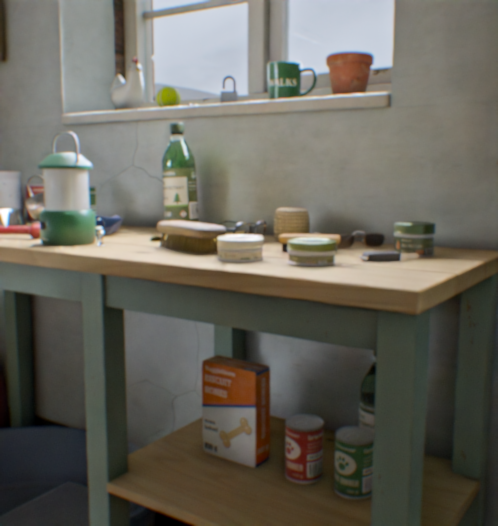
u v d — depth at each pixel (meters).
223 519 1.074
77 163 1.227
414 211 1.296
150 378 1.768
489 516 1.288
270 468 1.261
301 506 1.117
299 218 1.303
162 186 1.657
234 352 1.521
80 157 1.249
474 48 1.192
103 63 1.941
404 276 0.896
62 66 1.814
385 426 0.868
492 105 1.185
